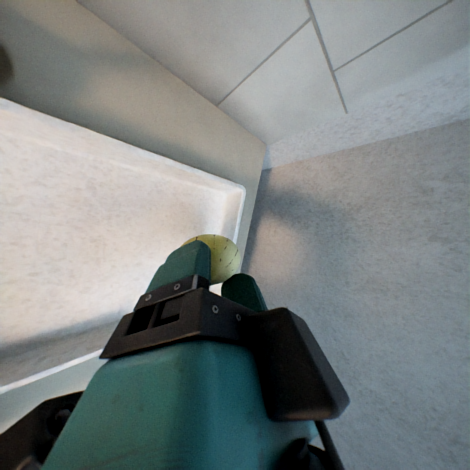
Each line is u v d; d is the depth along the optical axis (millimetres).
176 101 189
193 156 220
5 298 137
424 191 230
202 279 71
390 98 186
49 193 138
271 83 178
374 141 273
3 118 102
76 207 152
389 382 252
